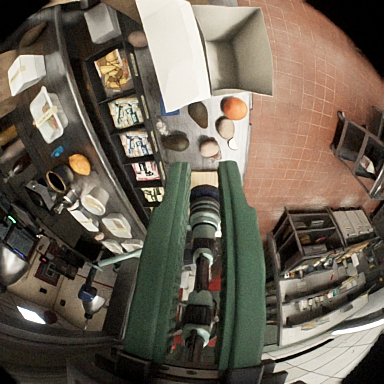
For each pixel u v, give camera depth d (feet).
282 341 3.349
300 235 5.008
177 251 0.167
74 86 0.824
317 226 5.272
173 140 1.513
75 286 11.452
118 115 1.386
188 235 3.403
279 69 2.080
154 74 1.087
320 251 3.886
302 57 1.402
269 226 7.378
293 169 4.450
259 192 5.673
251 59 0.573
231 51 0.780
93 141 1.287
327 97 1.949
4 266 0.568
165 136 1.665
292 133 3.460
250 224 0.164
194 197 2.113
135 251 1.806
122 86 1.168
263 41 0.303
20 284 6.382
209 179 2.003
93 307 1.753
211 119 1.420
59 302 9.924
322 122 2.689
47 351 0.542
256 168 4.841
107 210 2.220
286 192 5.357
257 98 3.007
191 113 1.235
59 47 0.405
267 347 7.358
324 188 4.598
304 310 3.996
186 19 0.240
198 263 1.296
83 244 9.343
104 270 12.708
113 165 2.107
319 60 1.119
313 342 4.591
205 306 0.829
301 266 4.684
